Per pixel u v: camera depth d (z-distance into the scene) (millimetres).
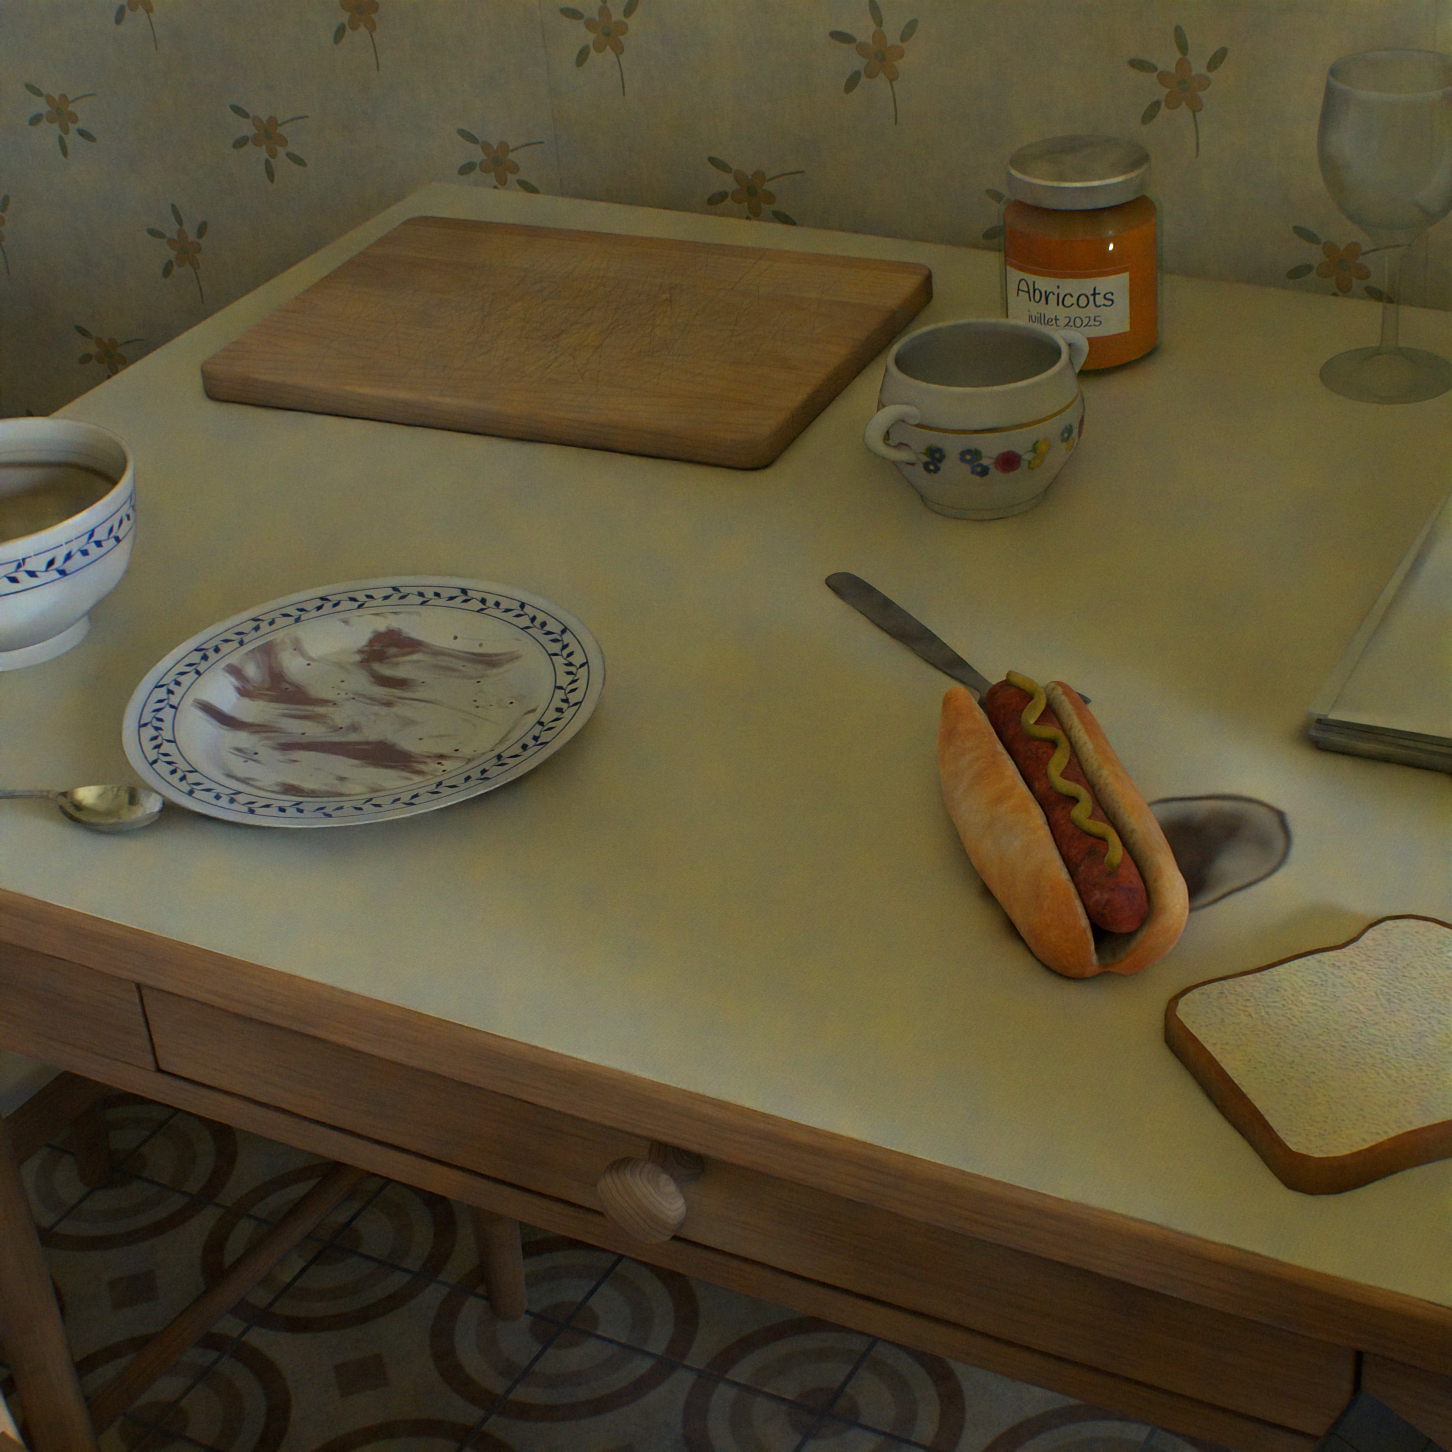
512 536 1265
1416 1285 809
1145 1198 851
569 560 1240
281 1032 1071
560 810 1065
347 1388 1871
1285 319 1404
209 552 1276
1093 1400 949
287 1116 1097
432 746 1101
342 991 979
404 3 1669
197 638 1167
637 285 1461
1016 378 1276
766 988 958
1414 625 1097
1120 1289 916
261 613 1183
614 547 1248
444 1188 1070
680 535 1252
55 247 1920
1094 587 1181
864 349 1383
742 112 1591
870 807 1050
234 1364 1899
